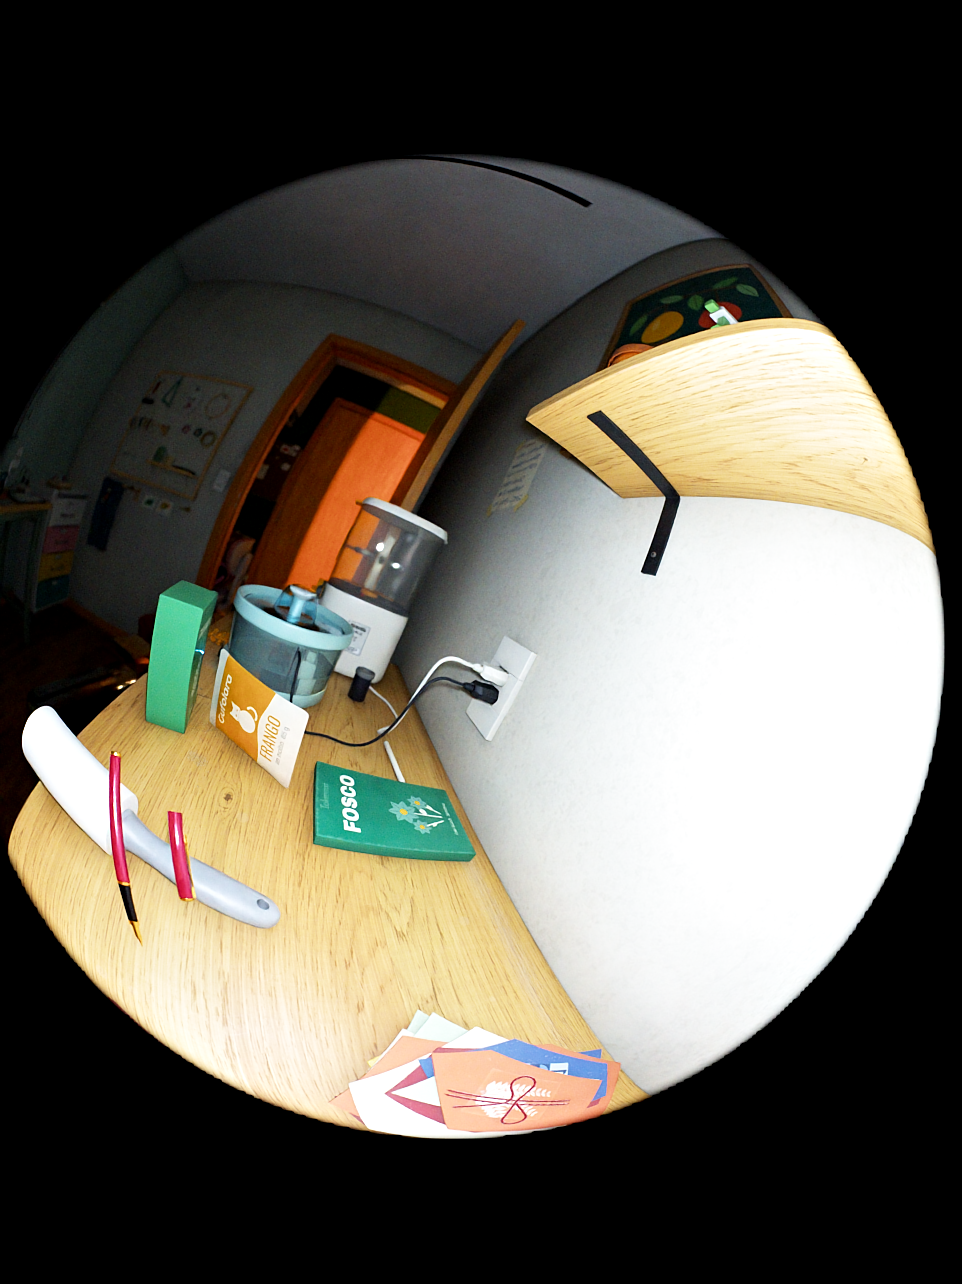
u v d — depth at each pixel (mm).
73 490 739
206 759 240
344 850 238
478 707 438
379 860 245
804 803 85
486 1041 82
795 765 102
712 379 96
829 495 86
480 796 373
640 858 174
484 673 399
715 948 82
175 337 734
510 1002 129
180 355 831
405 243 576
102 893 57
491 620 513
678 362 103
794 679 120
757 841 104
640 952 125
